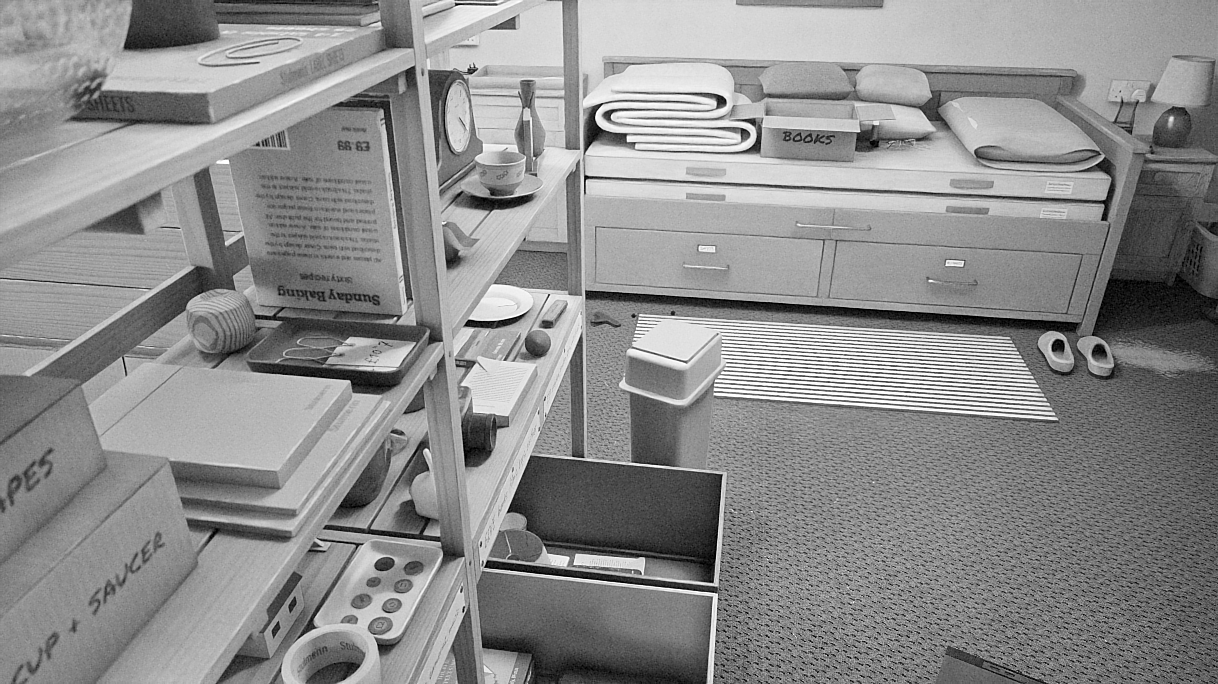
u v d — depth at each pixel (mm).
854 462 2530
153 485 596
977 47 3684
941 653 1893
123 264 1480
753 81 3841
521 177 1429
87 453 578
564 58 1646
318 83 679
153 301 919
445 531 1123
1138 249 3610
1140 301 3533
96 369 844
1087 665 1863
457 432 1065
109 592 562
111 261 1482
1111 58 3622
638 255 3382
